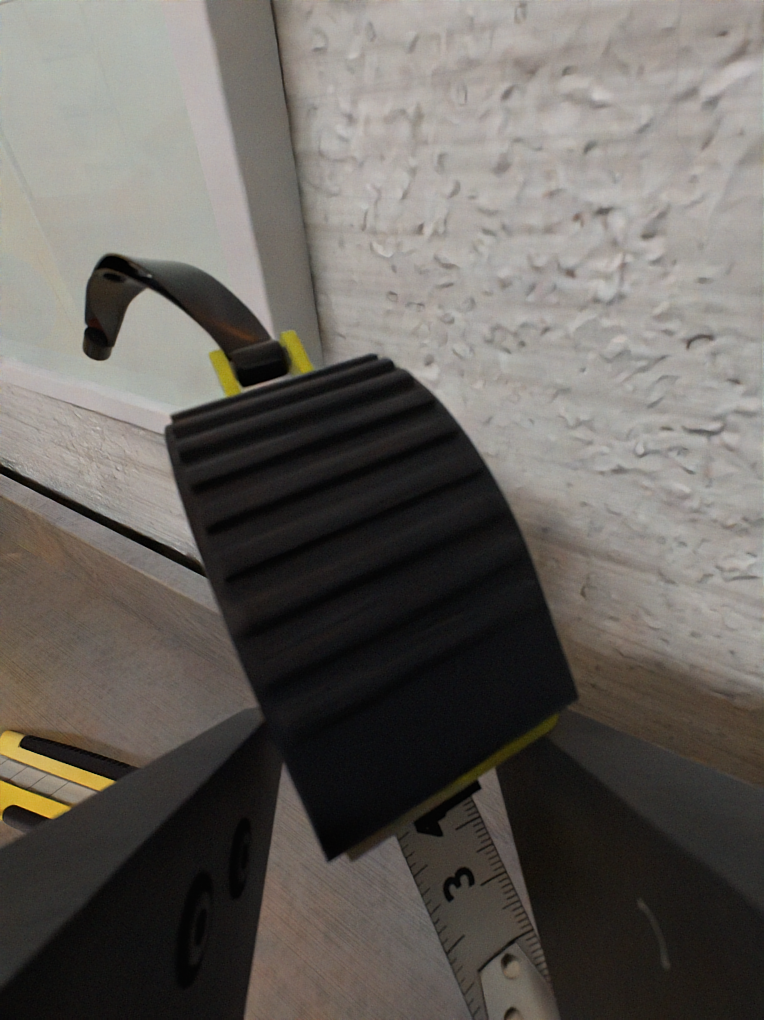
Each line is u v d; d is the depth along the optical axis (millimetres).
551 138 83
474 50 82
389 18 85
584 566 137
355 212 110
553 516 132
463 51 83
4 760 246
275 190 107
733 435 96
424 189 99
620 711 168
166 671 298
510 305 104
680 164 77
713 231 80
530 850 64
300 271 121
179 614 270
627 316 94
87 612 340
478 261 102
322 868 213
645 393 100
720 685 137
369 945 192
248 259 109
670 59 71
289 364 71
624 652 149
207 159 99
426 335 119
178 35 87
